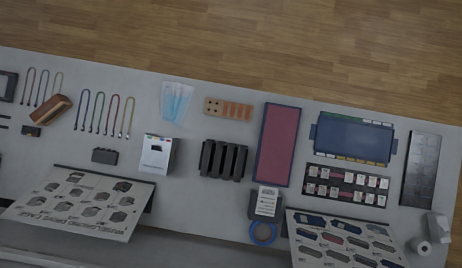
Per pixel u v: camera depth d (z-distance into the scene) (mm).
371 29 2188
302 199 1298
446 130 1309
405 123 1310
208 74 2177
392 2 2196
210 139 1202
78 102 1316
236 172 1197
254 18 2193
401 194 1289
